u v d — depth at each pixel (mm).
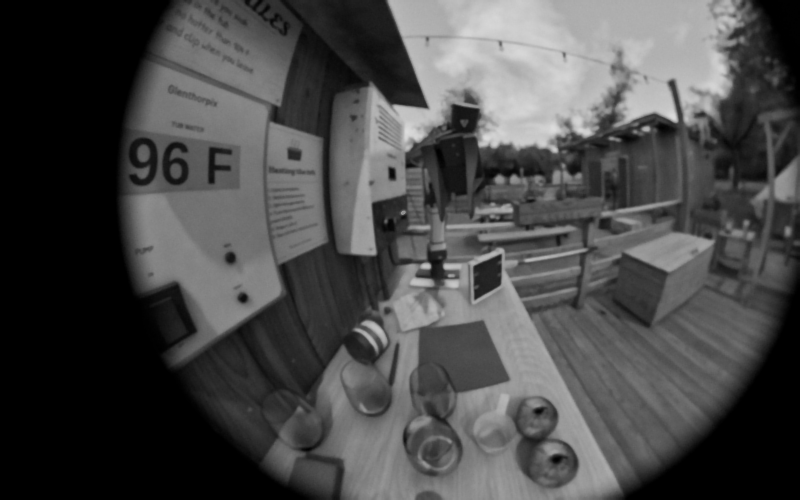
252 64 136
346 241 377
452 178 308
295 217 263
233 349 73
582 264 1324
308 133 304
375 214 397
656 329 733
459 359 307
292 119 253
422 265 821
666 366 419
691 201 3303
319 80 313
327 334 276
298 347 187
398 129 591
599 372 628
